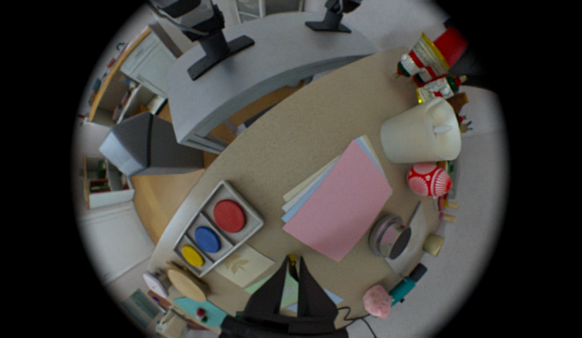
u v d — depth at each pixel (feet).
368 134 0.422
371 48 0.715
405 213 0.448
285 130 0.390
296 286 0.381
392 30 0.560
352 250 0.410
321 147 0.401
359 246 0.414
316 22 0.622
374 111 0.431
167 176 2.921
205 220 0.346
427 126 0.204
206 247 0.323
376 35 0.830
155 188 2.820
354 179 0.398
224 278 0.354
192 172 3.056
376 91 0.438
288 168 0.389
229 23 2.176
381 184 0.412
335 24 0.576
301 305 0.177
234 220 0.339
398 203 0.439
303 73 0.732
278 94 3.352
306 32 0.639
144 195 2.703
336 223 0.390
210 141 0.834
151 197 2.771
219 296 0.342
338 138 0.408
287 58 0.615
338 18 0.495
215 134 3.154
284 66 0.612
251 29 0.590
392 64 0.478
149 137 1.107
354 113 0.418
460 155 0.574
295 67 0.620
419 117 0.215
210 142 0.842
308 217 0.380
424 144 0.221
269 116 0.386
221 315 0.324
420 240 0.449
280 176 0.387
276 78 0.644
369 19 0.643
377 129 0.429
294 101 0.395
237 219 0.340
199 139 0.697
